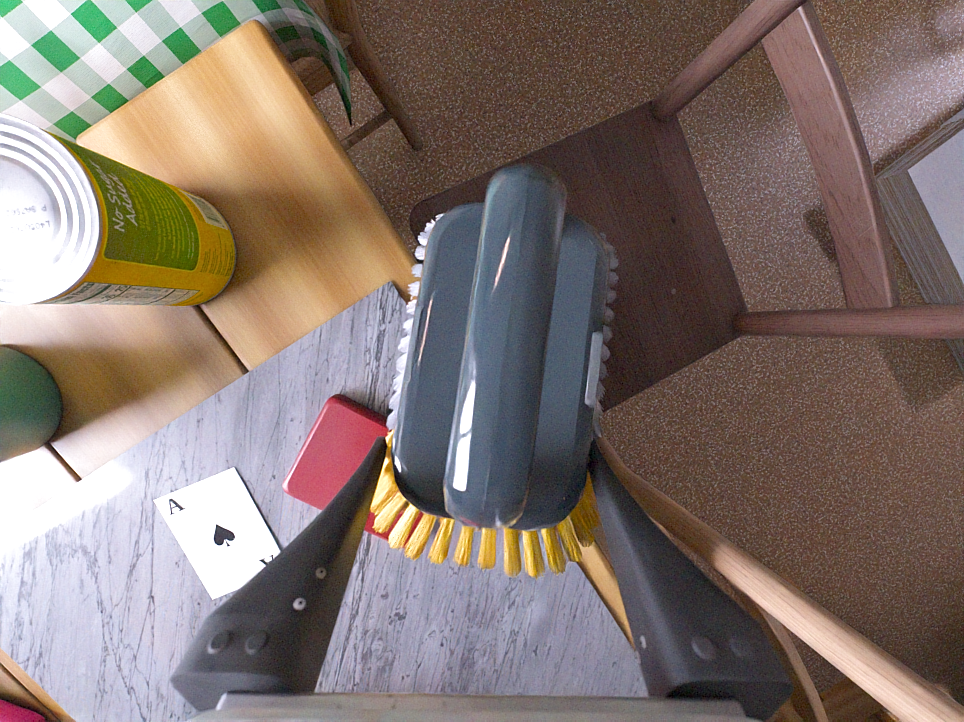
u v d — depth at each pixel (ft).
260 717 0.248
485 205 0.372
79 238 0.537
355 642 1.012
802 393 3.630
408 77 3.021
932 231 3.167
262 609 0.310
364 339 0.900
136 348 0.877
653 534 0.377
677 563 0.347
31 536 0.916
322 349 0.897
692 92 1.570
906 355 3.644
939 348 3.656
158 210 0.644
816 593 3.964
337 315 0.888
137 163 0.823
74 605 0.947
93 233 0.537
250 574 0.961
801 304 3.503
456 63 3.029
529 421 0.354
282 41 0.894
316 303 0.888
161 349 0.881
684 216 1.857
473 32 3.006
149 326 0.872
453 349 0.487
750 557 1.264
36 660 0.961
